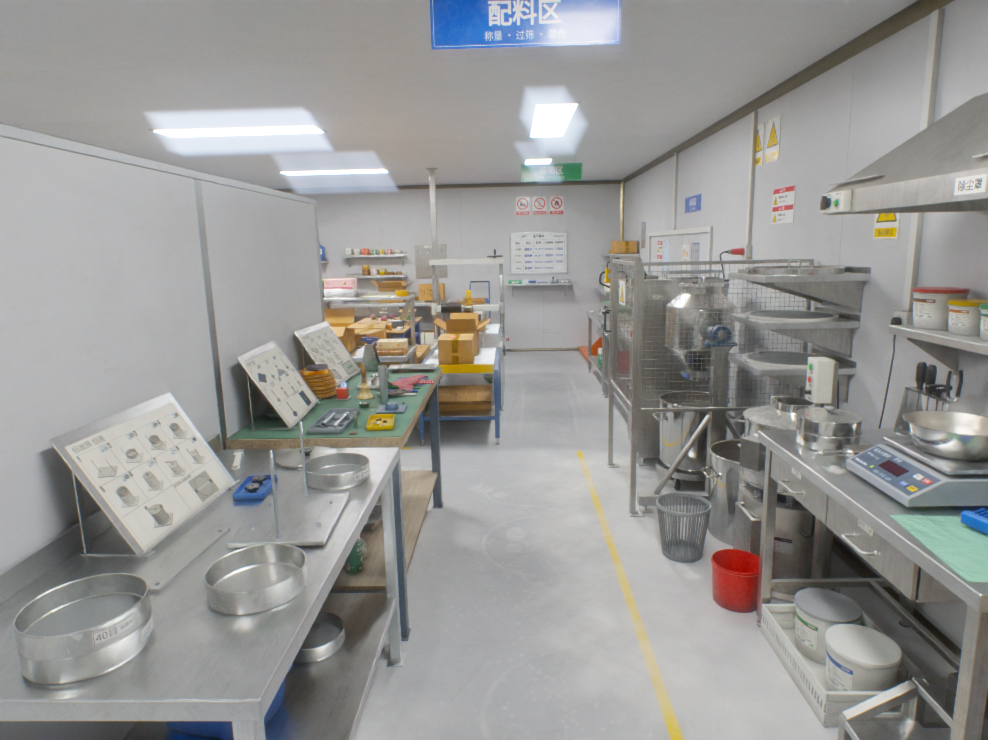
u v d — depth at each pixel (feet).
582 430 16.904
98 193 5.336
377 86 11.170
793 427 8.336
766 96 12.481
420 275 29.409
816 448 6.984
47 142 4.751
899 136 8.366
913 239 7.988
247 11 7.565
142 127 14.273
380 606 7.212
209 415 7.221
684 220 18.703
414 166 22.074
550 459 14.664
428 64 9.909
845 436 6.853
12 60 9.229
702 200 16.930
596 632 8.075
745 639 7.863
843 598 7.556
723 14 8.029
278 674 3.462
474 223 28.940
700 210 17.116
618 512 11.677
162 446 5.558
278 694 5.569
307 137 15.997
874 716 5.971
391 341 16.217
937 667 7.270
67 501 4.902
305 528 5.051
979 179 4.713
